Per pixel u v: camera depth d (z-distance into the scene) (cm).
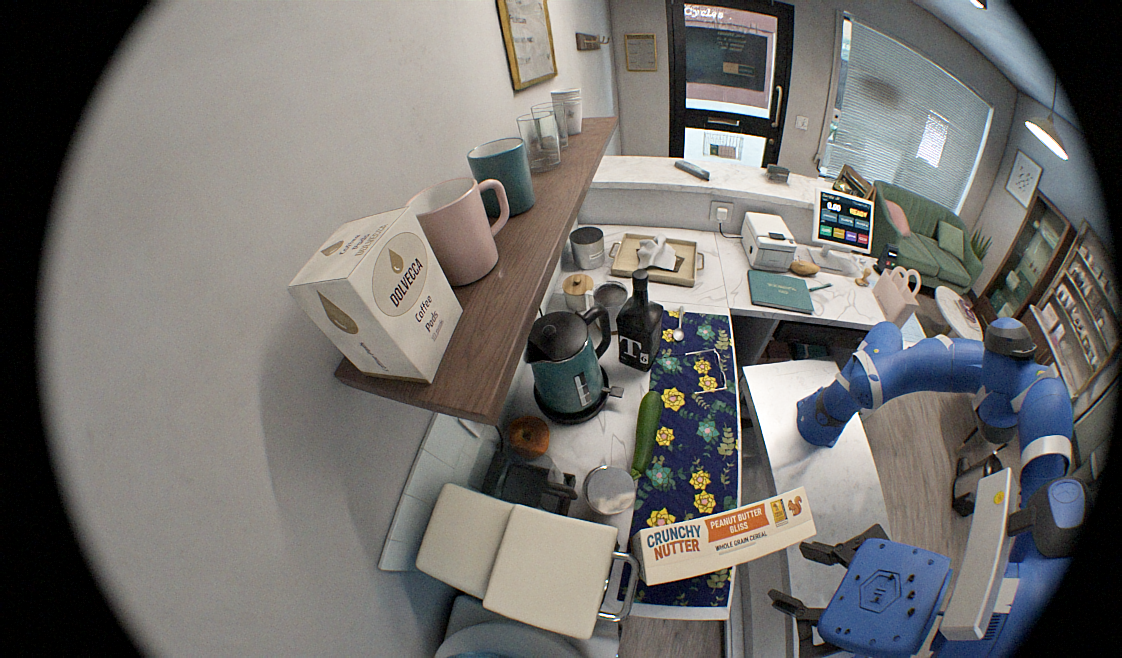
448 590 45.7
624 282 97.0
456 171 43.8
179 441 8.9
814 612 14.1
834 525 54.7
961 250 140.8
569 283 88.7
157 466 6.1
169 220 7.4
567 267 105.0
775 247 85.6
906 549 11.3
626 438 65.5
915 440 113.2
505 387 25.0
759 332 103.4
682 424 65.6
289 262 20.2
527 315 28.4
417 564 32.5
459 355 26.0
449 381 24.4
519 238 36.7
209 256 11.9
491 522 36.4
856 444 66.9
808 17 104.8
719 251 102.6
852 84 133.4
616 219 117.1
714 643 82.1
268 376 18.8
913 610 6.4
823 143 183.6
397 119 29.1
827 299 82.8
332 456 25.9
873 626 8.3
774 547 24.0
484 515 37.1
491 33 41.2
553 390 61.4
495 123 51.8
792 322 85.7
